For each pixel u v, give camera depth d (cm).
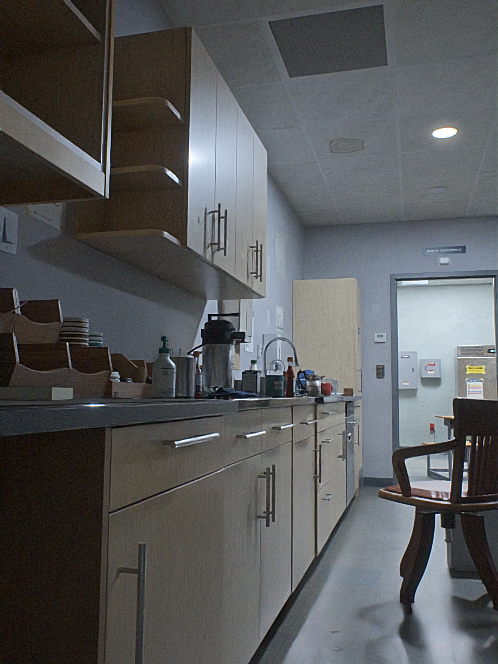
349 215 609.2
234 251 271.8
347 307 565.6
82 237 204.1
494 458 257.4
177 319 294.3
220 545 141.7
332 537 395.5
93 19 164.1
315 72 338.7
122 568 93.1
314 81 348.4
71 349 156.1
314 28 299.0
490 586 254.5
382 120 397.1
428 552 266.7
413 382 975.5
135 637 98.1
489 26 294.9
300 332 574.5
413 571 261.1
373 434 612.2
